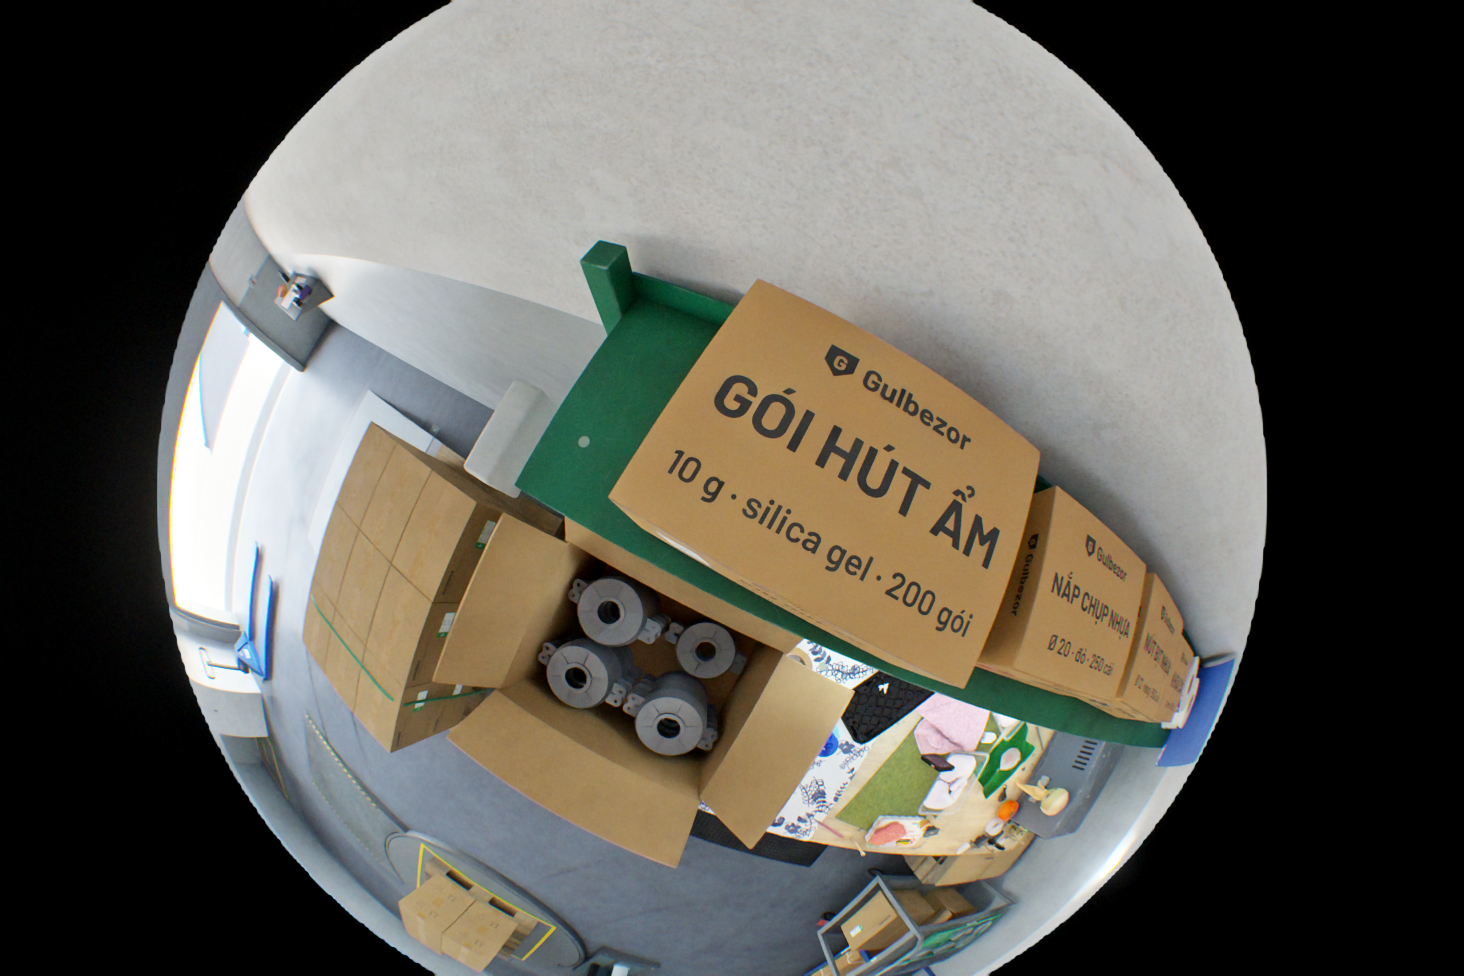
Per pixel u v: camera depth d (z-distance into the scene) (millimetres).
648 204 305
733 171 237
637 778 531
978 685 331
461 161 282
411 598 1017
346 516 1072
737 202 268
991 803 797
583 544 609
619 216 333
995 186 141
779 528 237
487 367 1172
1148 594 241
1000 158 119
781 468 245
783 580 230
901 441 249
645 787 519
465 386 1760
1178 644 211
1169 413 151
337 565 1030
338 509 1078
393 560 1042
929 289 257
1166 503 216
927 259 232
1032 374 259
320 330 2212
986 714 850
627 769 541
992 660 263
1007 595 284
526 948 1032
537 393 838
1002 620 275
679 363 407
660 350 410
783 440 249
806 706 507
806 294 338
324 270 896
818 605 227
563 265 456
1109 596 240
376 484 1100
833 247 271
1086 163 68
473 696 1452
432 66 101
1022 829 736
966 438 251
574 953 1085
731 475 244
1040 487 351
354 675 939
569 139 241
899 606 226
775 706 545
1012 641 248
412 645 983
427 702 1108
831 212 238
